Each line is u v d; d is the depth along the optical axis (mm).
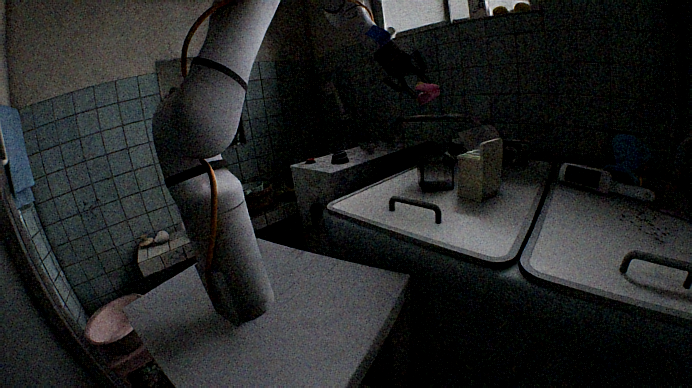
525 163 701
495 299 317
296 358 268
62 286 674
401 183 696
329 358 265
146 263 869
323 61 1448
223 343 291
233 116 276
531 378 291
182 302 372
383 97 1210
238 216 307
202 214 275
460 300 371
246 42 276
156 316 334
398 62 649
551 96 670
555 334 254
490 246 354
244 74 284
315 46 1454
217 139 260
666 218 275
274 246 543
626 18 386
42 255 591
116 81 822
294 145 1538
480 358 365
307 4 1381
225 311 322
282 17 1313
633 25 377
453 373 426
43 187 649
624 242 269
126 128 899
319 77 1515
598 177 430
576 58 563
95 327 562
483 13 749
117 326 654
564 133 673
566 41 567
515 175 640
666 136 400
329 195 748
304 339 296
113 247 913
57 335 298
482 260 327
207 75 241
